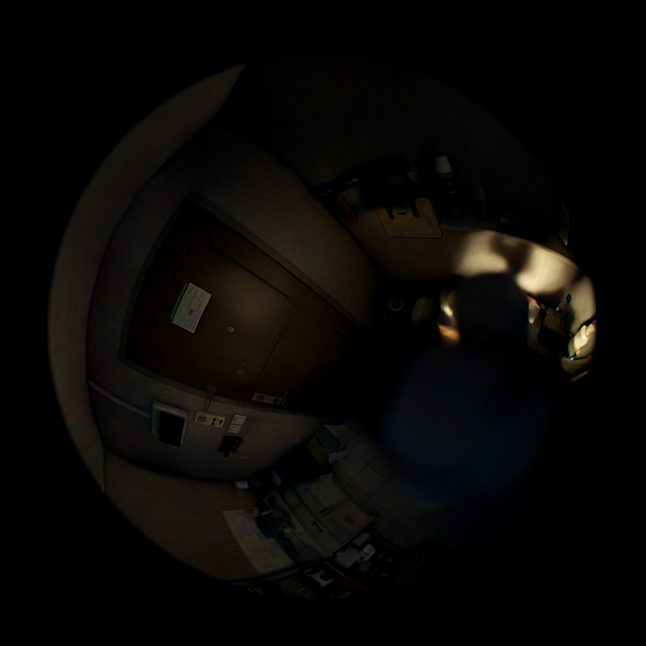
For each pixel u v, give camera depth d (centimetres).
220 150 38.1
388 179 47.0
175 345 60.7
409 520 62.9
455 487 6.4
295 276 89.0
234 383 86.3
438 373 7.7
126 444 35.8
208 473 87.1
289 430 126.6
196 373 70.8
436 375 7.7
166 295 52.6
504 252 34.8
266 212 67.4
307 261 90.1
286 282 87.3
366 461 129.9
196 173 38.4
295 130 35.8
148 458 48.8
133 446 40.5
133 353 45.2
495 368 5.4
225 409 86.2
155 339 53.1
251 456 110.8
